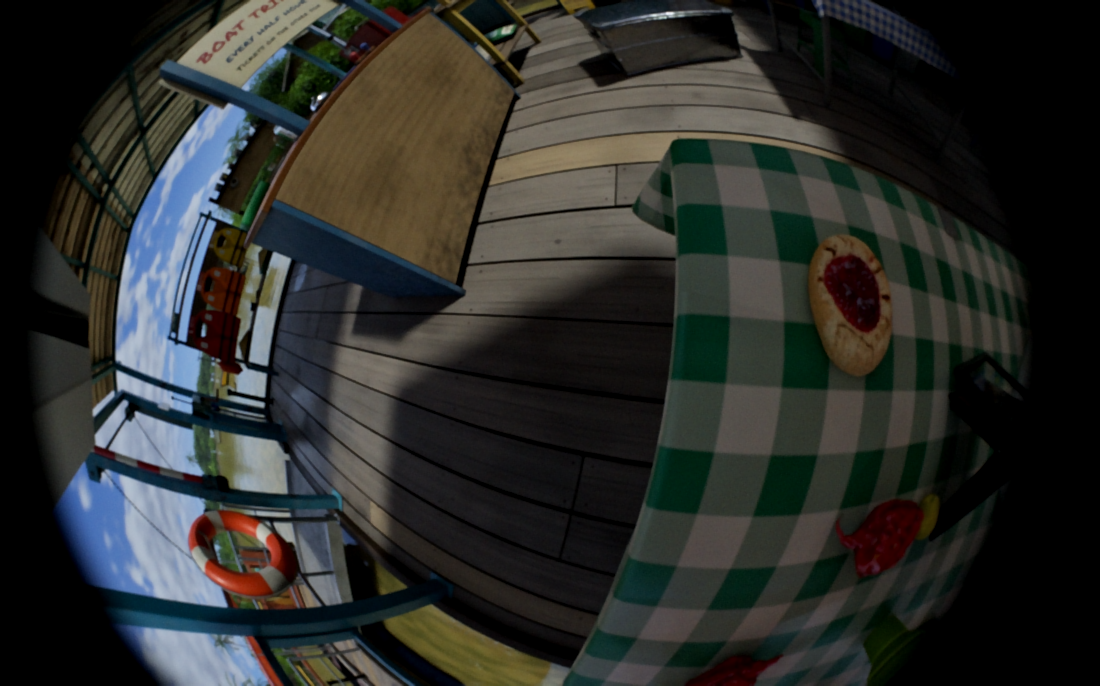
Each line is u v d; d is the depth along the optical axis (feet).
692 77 2.890
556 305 3.285
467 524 3.249
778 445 0.268
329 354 5.699
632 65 3.240
